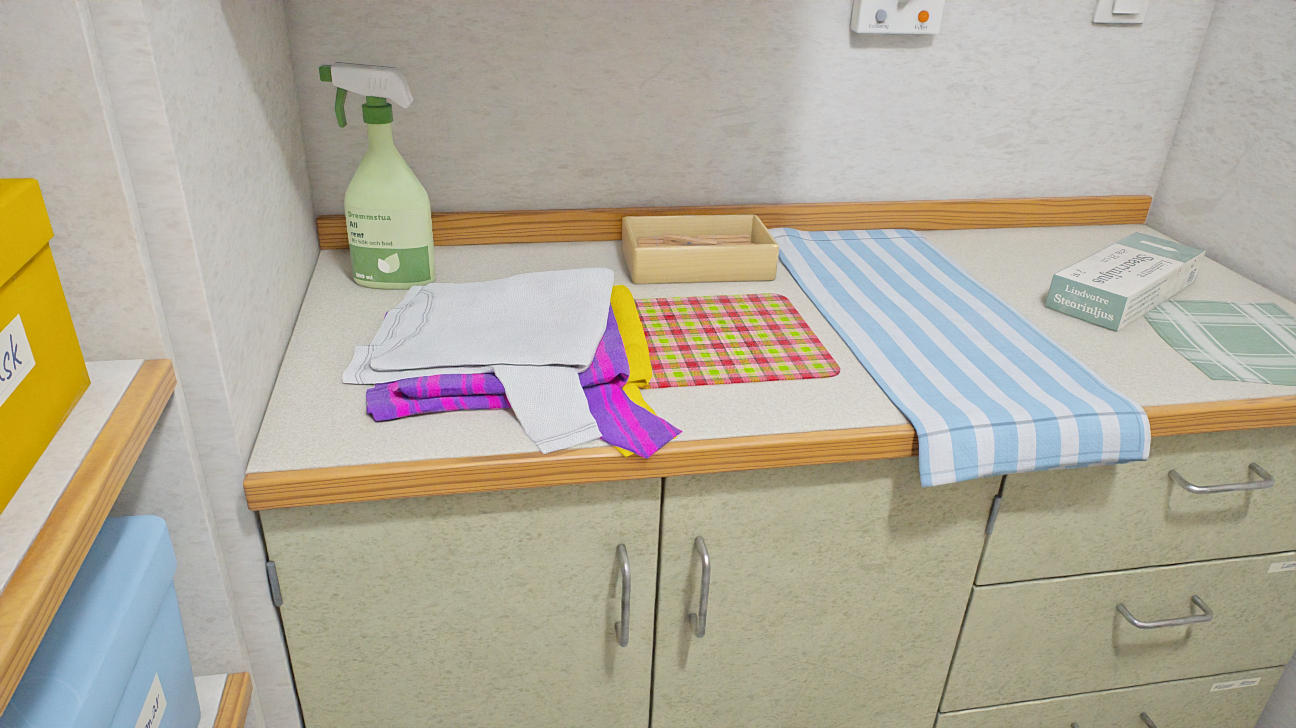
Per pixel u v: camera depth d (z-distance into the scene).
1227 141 1.290
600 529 0.882
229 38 0.812
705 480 0.878
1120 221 1.427
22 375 0.557
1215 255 1.323
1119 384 0.968
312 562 0.837
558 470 0.812
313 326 1.012
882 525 0.952
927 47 1.247
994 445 0.873
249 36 0.888
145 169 0.645
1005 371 0.977
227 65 0.800
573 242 1.269
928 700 1.111
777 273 1.200
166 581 0.713
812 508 0.922
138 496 0.749
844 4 1.197
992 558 1.009
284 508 0.803
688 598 0.950
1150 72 1.330
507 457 0.804
